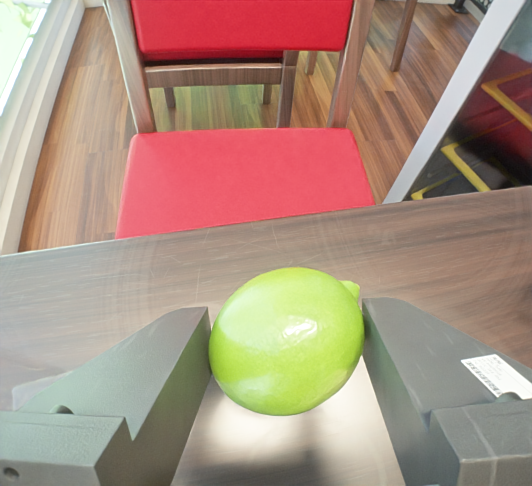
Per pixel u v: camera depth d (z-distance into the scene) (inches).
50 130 50.01
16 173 41.76
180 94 55.25
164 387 3.33
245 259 9.27
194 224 21.29
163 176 23.06
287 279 4.64
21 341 7.72
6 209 38.99
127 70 22.01
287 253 9.43
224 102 54.76
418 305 8.90
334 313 4.31
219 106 54.22
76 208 43.34
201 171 23.36
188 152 24.23
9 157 41.61
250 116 53.44
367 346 4.82
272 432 7.22
